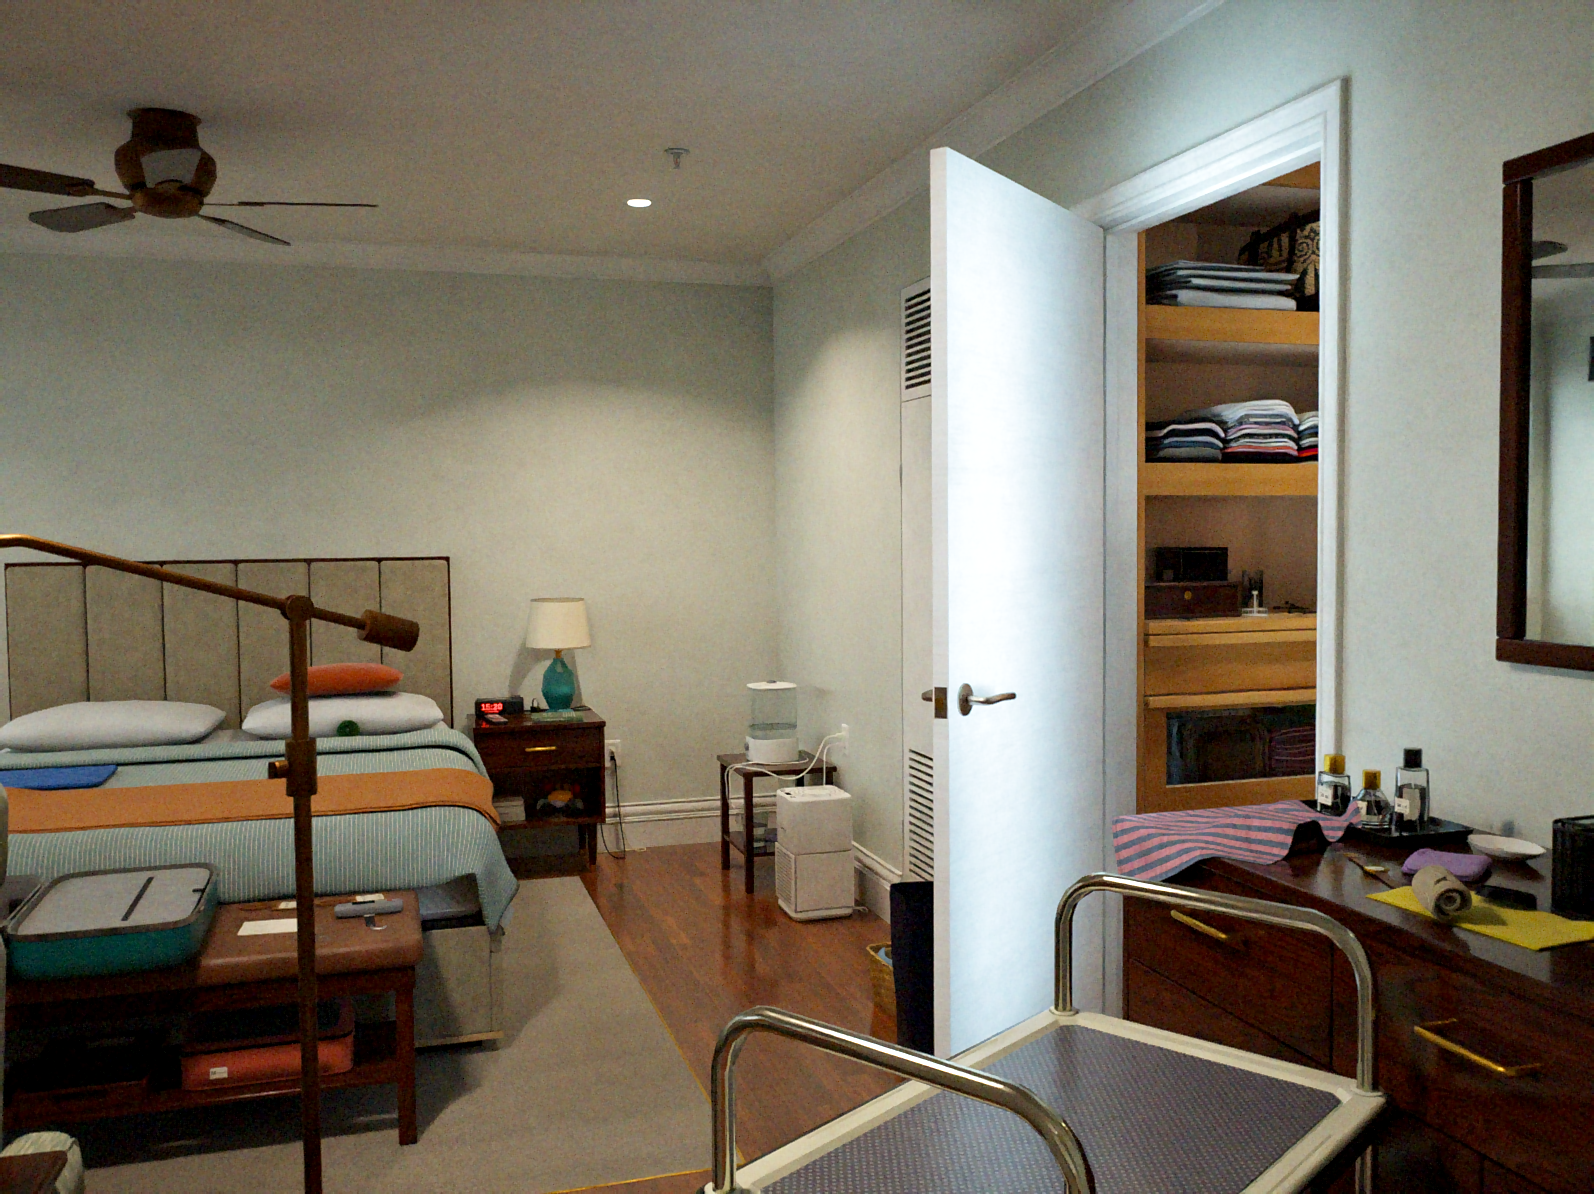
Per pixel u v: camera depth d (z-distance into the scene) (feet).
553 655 18.083
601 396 18.124
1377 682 7.505
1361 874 5.874
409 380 17.383
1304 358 12.202
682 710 18.642
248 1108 10.181
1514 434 6.445
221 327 16.694
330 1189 8.910
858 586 15.678
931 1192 4.366
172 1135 9.732
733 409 18.673
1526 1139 4.594
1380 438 7.438
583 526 18.128
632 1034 11.615
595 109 11.716
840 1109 10.078
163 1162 9.312
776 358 18.684
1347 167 7.637
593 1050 11.264
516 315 17.747
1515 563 6.466
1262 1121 4.862
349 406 17.179
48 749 14.717
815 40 10.113
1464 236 6.827
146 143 11.440
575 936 14.447
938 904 8.343
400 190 14.415
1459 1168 4.888
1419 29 7.085
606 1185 8.934
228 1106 10.219
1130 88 9.804
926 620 13.761
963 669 8.397
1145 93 9.616
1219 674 11.063
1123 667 10.682
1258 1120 4.871
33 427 16.126
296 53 10.272
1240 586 12.770
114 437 16.391
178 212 11.782
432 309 17.429
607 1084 10.568
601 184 14.253
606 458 18.180
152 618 16.430
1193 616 11.299
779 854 15.335
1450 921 5.095
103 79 10.806
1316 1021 5.631
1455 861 5.871
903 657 14.396
